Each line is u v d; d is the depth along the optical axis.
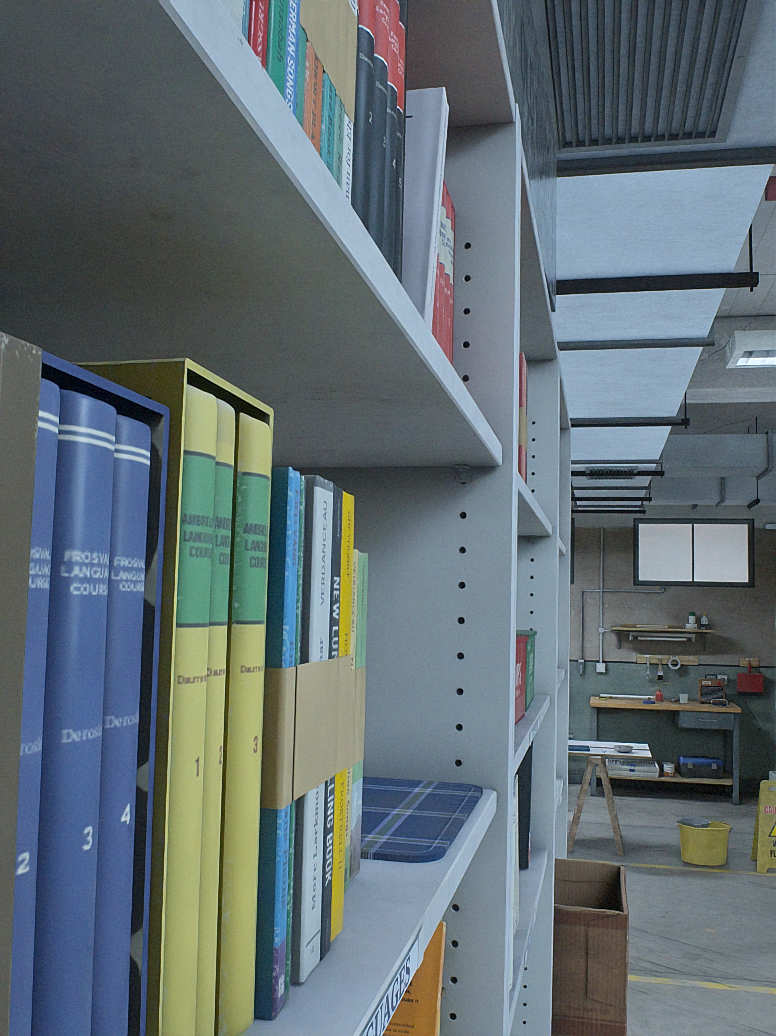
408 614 0.773
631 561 9.555
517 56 0.926
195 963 0.269
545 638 1.530
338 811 0.401
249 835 0.310
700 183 1.738
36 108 0.212
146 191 0.256
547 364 1.571
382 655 0.775
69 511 0.215
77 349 0.427
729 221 1.907
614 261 2.156
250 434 0.317
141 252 0.303
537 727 1.209
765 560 9.260
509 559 0.759
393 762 0.765
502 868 0.737
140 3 0.173
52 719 0.210
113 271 0.321
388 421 0.584
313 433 0.633
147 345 0.417
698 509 9.452
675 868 6.453
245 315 0.369
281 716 0.332
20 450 0.151
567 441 2.187
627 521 9.601
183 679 0.267
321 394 0.511
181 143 0.228
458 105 0.766
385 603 0.779
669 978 4.516
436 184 0.579
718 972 4.595
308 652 0.364
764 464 5.704
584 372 3.208
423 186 0.580
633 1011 4.136
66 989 0.208
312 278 0.325
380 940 0.405
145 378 0.270
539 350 1.515
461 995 0.735
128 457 0.244
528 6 1.029
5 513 0.147
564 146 1.597
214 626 0.290
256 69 0.218
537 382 1.572
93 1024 0.229
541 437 1.562
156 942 0.254
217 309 0.362
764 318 4.621
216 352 0.427
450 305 0.766
